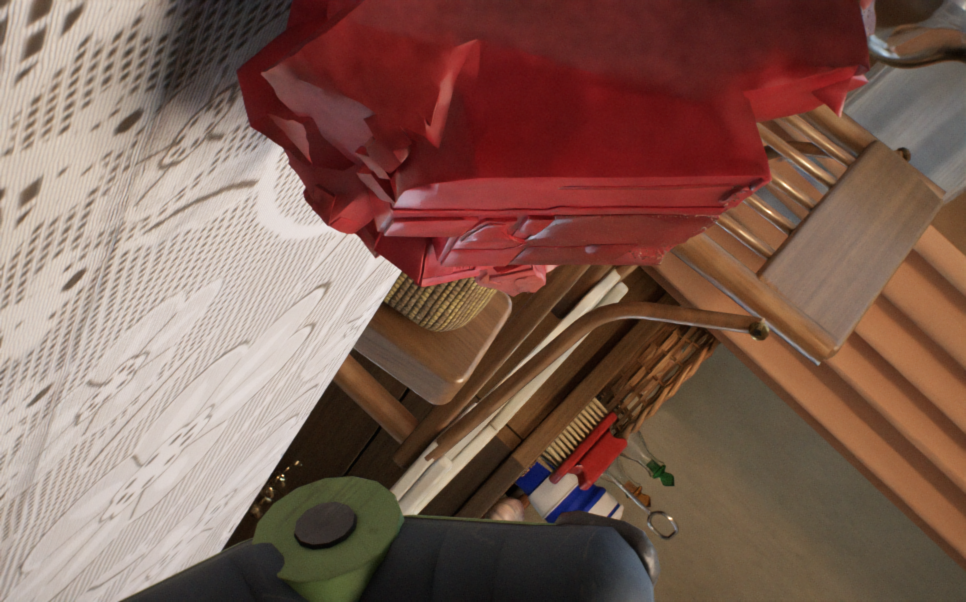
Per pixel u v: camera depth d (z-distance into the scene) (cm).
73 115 24.0
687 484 284.2
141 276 34.2
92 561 56.8
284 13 28.2
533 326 157.0
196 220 33.7
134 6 22.8
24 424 35.6
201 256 36.3
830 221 159.5
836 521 266.1
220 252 37.4
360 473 244.0
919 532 255.7
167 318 38.1
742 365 257.8
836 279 153.8
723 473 276.5
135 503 53.9
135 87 25.6
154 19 23.7
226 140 31.1
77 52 22.4
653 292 230.4
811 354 147.0
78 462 42.9
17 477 38.1
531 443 215.6
